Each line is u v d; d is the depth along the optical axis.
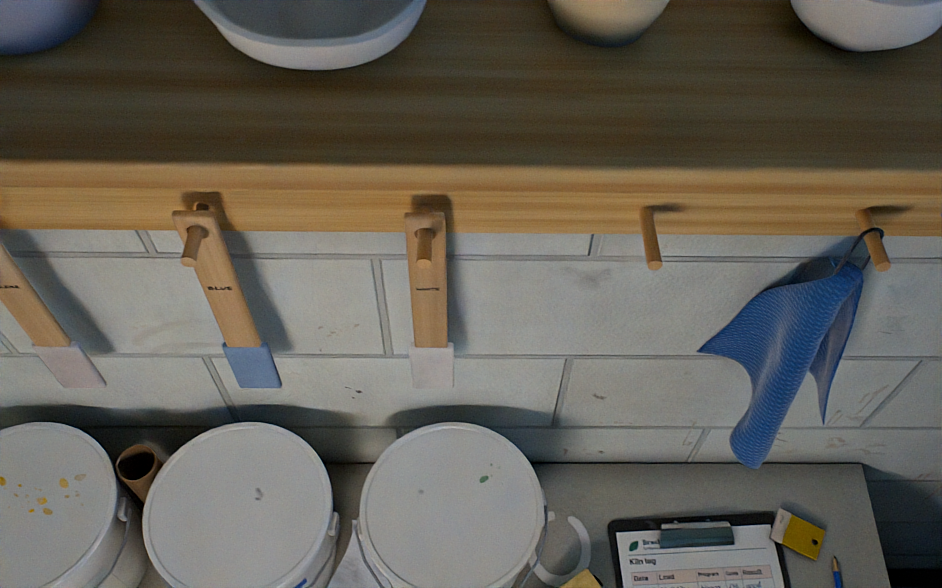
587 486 1.282
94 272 0.870
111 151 0.425
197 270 0.784
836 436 1.234
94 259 0.851
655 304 0.932
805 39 0.477
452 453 1.089
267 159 0.425
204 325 0.959
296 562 1.017
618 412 1.160
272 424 1.180
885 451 1.282
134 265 0.861
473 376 1.068
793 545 1.237
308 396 1.109
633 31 0.457
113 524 1.042
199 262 0.774
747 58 0.469
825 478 1.299
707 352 1.021
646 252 0.731
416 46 0.467
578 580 1.170
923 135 0.445
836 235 0.798
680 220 0.776
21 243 0.828
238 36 0.408
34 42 0.447
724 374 1.070
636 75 0.460
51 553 1.015
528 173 0.430
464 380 1.077
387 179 0.433
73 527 1.031
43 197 0.740
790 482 1.294
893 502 1.469
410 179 0.433
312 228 0.780
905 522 1.559
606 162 0.430
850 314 0.847
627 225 0.781
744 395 1.120
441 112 0.444
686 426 1.200
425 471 1.077
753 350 0.993
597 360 1.037
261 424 1.100
